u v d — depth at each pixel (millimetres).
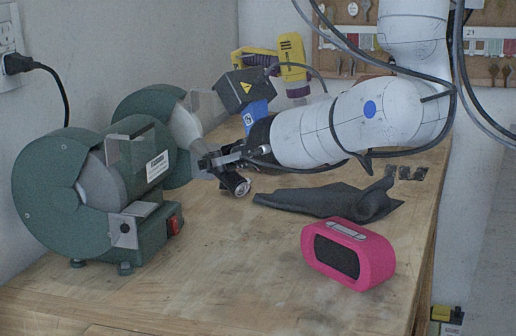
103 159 880
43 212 920
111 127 1009
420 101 664
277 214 1173
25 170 905
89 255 919
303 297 913
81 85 1110
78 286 954
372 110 663
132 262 997
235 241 1077
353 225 961
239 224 1138
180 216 1108
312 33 1701
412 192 1254
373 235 930
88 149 861
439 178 1319
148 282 960
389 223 1129
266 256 1027
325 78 1746
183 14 1451
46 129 1032
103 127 1187
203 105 1601
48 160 887
